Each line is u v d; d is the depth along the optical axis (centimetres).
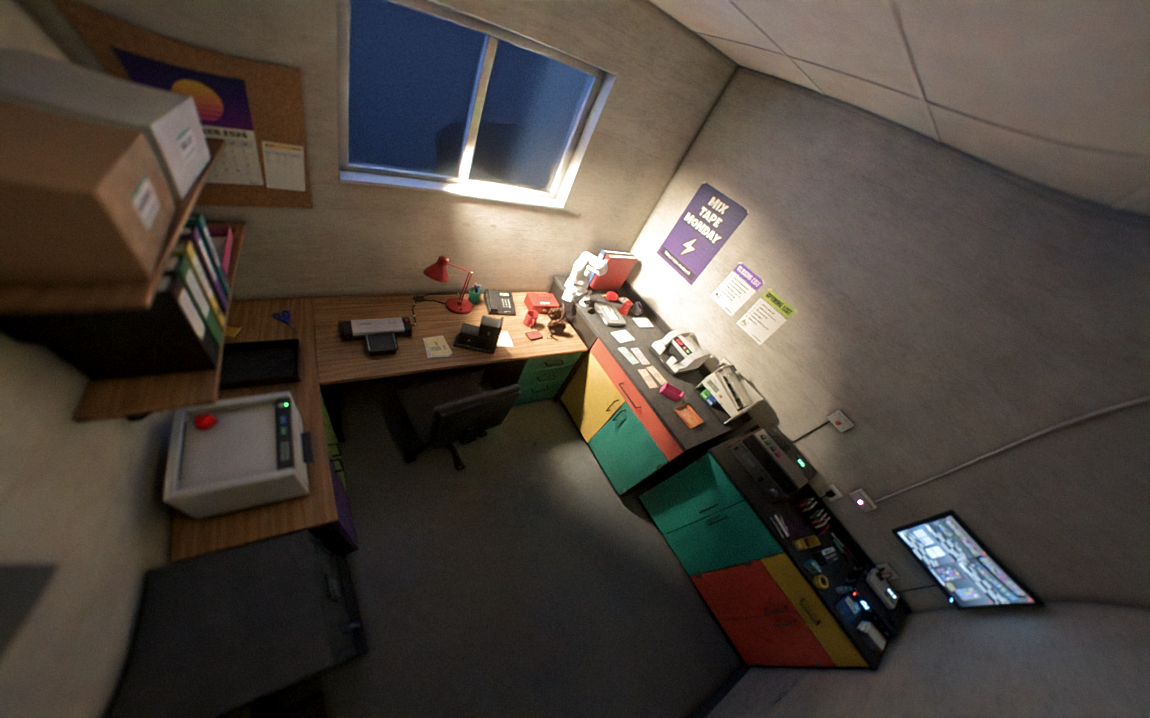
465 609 159.3
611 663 162.3
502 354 197.3
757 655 167.7
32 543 52.1
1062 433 97.3
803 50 102.4
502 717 131.4
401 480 193.5
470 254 203.3
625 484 221.4
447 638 147.5
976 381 116.2
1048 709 79.4
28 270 46.1
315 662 75.1
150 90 73.2
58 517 56.4
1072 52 49.0
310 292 173.8
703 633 188.2
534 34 122.9
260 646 72.8
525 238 211.8
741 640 176.0
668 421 182.9
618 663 163.3
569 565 193.2
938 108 86.5
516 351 203.2
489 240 201.1
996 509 113.3
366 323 167.0
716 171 194.9
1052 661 87.6
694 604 199.9
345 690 119.4
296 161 122.3
